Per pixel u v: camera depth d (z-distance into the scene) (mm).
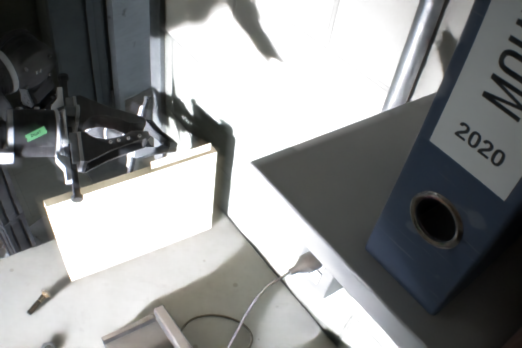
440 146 219
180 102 1041
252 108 800
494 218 207
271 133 779
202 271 935
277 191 327
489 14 174
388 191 337
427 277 258
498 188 200
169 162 816
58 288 868
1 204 1050
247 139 852
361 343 778
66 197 739
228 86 840
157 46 1007
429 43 466
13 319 807
